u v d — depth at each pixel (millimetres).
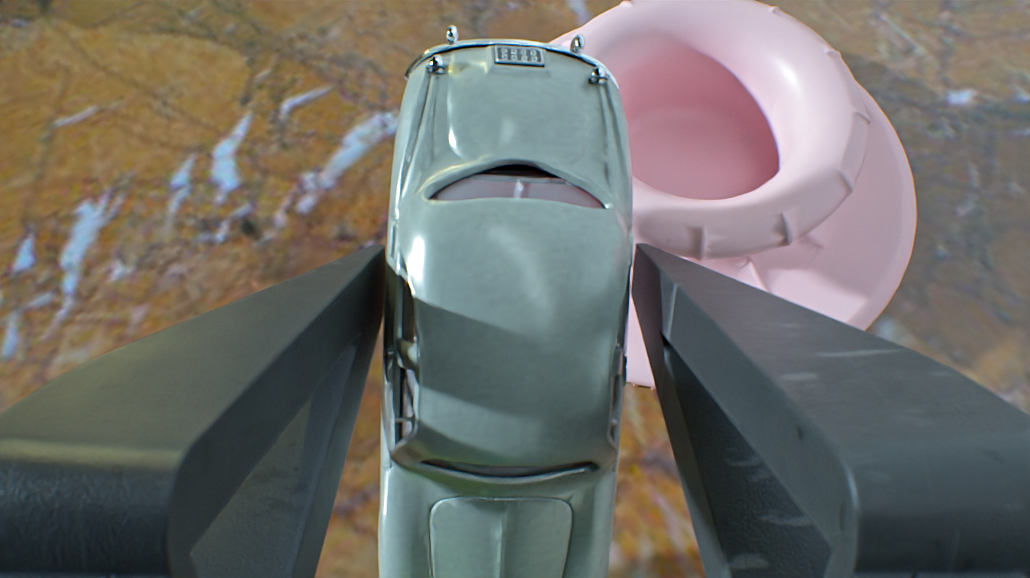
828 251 185
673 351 128
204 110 224
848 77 176
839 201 165
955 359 186
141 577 73
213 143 219
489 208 125
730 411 101
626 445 181
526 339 124
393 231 132
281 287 119
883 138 197
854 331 100
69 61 233
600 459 131
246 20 237
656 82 196
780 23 182
